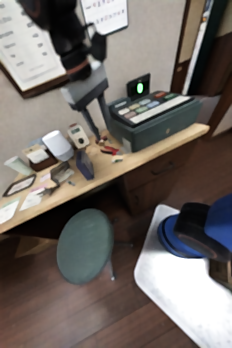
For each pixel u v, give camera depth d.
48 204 0.339
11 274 0.917
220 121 1.141
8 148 0.568
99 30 0.404
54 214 0.724
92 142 0.613
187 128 0.407
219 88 2.224
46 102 0.495
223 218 0.186
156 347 0.482
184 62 1.606
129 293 0.626
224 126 1.262
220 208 0.208
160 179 0.560
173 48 0.535
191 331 0.355
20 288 0.820
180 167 0.550
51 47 0.386
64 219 0.813
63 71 0.440
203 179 1.001
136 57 0.505
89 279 0.367
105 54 0.161
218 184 0.924
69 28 0.151
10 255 1.054
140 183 0.503
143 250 0.553
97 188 1.161
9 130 0.516
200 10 1.274
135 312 0.570
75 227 0.498
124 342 0.516
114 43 0.446
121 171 0.359
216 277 0.385
